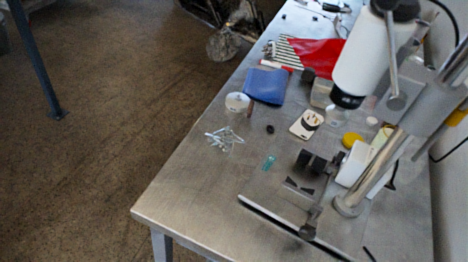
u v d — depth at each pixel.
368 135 0.977
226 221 0.719
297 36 1.350
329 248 0.686
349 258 0.672
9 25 2.568
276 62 1.191
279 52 1.243
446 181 0.891
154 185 0.762
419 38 1.302
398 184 0.855
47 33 2.555
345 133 0.953
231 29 2.653
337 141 0.942
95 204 1.578
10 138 1.794
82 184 1.646
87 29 2.666
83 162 1.741
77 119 1.954
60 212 1.527
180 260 1.438
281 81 1.074
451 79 0.455
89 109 2.025
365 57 0.476
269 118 0.976
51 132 1.859
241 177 0.809
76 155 1.768
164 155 1.842
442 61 1.277
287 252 0.685
